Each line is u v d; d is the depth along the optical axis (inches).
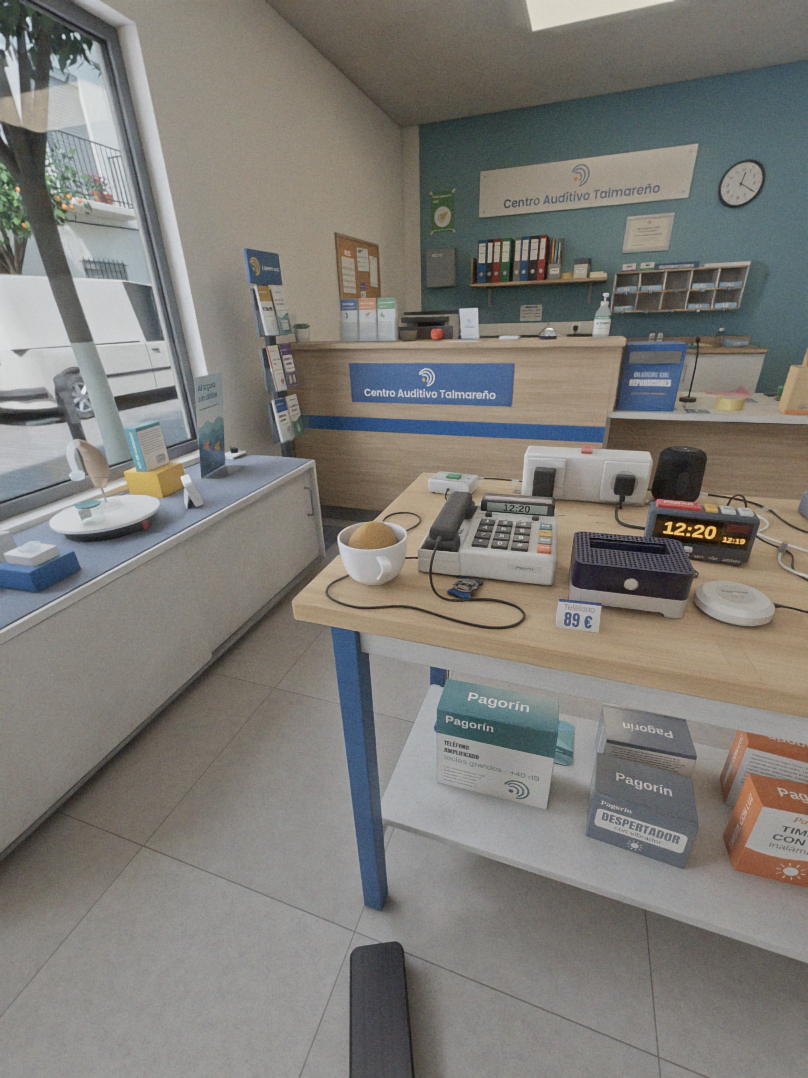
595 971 38.32
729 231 143.46
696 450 37.47
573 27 106.09
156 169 77.59
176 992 37.95
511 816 40.97
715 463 101.71
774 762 38.05
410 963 39.12
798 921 33.55
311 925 41.75
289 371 100.17
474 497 42.10
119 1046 35.28
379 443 110.33
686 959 38.86
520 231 160.57
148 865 46.78
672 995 36.89
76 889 45.05
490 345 91.46
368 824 37.38
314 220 118.33
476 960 39.17
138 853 47.87
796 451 96.09
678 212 145.42
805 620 24.54
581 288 161.67
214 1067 34.13
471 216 163.37
